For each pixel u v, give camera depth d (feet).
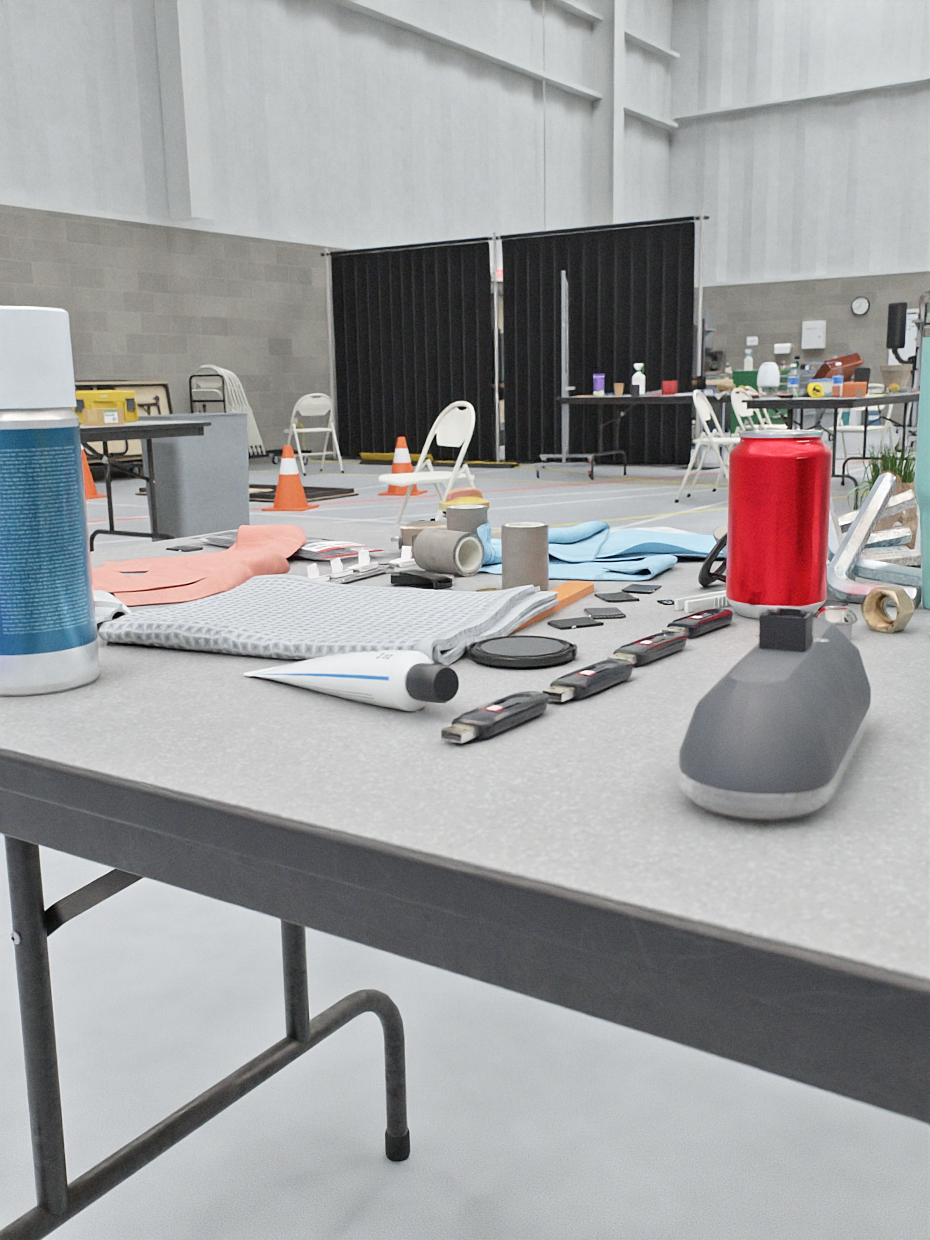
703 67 70.101
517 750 1.724
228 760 1.704
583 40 62.351
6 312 1.964
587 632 2.518
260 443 42.032
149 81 39.630
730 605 2.778
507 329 42.043
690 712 1.903
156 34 39.736
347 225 48.591
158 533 18.031
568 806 1.495
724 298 71.286
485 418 43.230
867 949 1.113
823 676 1.553
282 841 1.472
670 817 1.452
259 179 44.256
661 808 1.482
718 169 70.544
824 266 68.225
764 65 68.115
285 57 44.819
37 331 1.997
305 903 1.619
